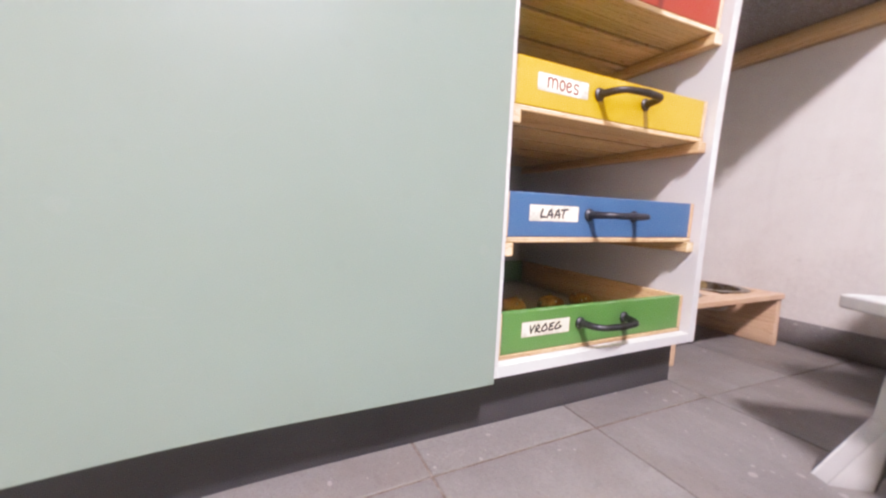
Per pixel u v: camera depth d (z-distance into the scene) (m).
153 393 0.336
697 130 0.674
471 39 0.426
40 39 0.281
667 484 0.469
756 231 1.109
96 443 0.323
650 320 0.684
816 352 0.987
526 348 0.564
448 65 0.418
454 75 0.423
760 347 1.000
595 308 0.618
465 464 0.487
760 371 0.840
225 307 0.352
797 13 0.942
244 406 0.370
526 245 1.159
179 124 0.320
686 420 0.618
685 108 0.653
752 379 0.795
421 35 0.401
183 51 0.315
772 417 0.647
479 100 0.440
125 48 0.300
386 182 0.404
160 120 0.314
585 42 0.697
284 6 0.343
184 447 0.405
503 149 0.463
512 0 0.443
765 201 1.090
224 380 0.359
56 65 0.285
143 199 0.315
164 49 0.310
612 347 0.626
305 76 0.357
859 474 0.488
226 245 0.346
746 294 0.965
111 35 0.296
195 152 0.327
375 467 0.475
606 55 0.750
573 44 0.706
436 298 0.448
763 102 1.096
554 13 0.601
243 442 0.430
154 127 0.313
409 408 0.519
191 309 0.340
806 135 1.016
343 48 0.369
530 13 0.603
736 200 1.153
